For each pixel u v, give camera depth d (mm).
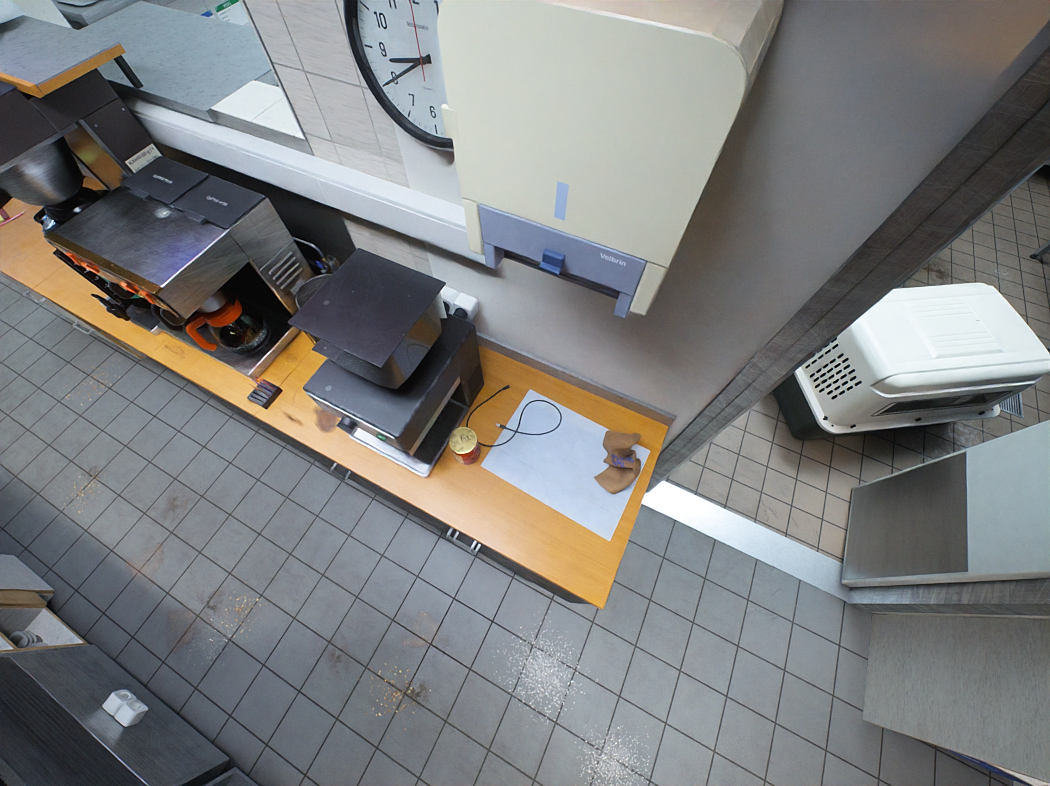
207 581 1868
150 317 1473
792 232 644
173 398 2324
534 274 1018
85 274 1276
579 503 1167
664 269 544
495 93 455
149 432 2224
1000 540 1248
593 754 1567
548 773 1542
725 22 342
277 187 1239
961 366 1608
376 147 917
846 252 630
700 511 2000
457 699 1654
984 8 384
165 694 1663
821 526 1964
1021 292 2655
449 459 1232
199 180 1163
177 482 2090
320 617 1797
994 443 1404
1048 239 2893
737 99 357
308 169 1014
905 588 1554
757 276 736
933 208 523
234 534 1967
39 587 1791
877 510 1804
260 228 1151
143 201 1131
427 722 1619
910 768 1531
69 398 2328
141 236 1063
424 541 1948
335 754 1572
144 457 2156
